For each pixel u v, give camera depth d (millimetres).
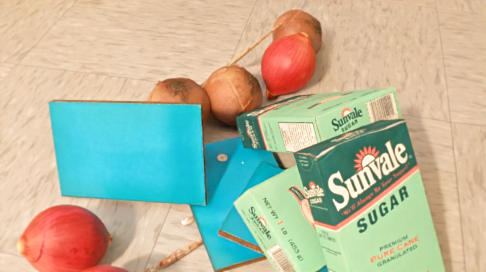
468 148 632
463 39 817
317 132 447
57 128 544
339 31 829
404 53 785
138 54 779
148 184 544
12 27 839
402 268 424
